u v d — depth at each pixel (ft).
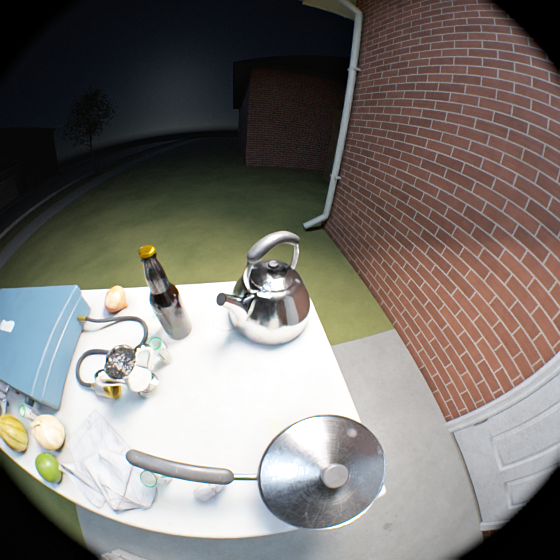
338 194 6.559
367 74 3.596
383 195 4.391
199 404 0.959
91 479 0.310
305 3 2.828
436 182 2.814
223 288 1.753
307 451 0.585
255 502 0.534
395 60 2.508
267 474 0.510
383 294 4.732
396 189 3.918
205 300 1.618
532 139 0.733
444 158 2.487
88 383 0.780
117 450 0.558
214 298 1.648
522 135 0.874
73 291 1.052
